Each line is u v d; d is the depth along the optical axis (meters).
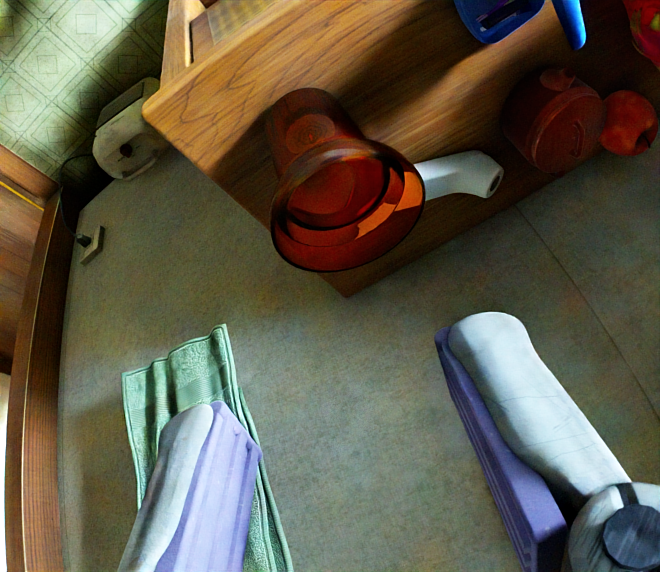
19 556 0.489
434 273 0.469
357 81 0.271
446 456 0.371
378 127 0.310
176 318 0.654
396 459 0.393
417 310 0.459
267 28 0.222
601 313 0.354
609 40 0.284
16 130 0.882
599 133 0.305
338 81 0.267
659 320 0.319
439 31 0.252
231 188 0.317
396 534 0.356
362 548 0.363
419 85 0.287
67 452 0.654
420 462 0.380
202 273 0.671
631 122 0.313
